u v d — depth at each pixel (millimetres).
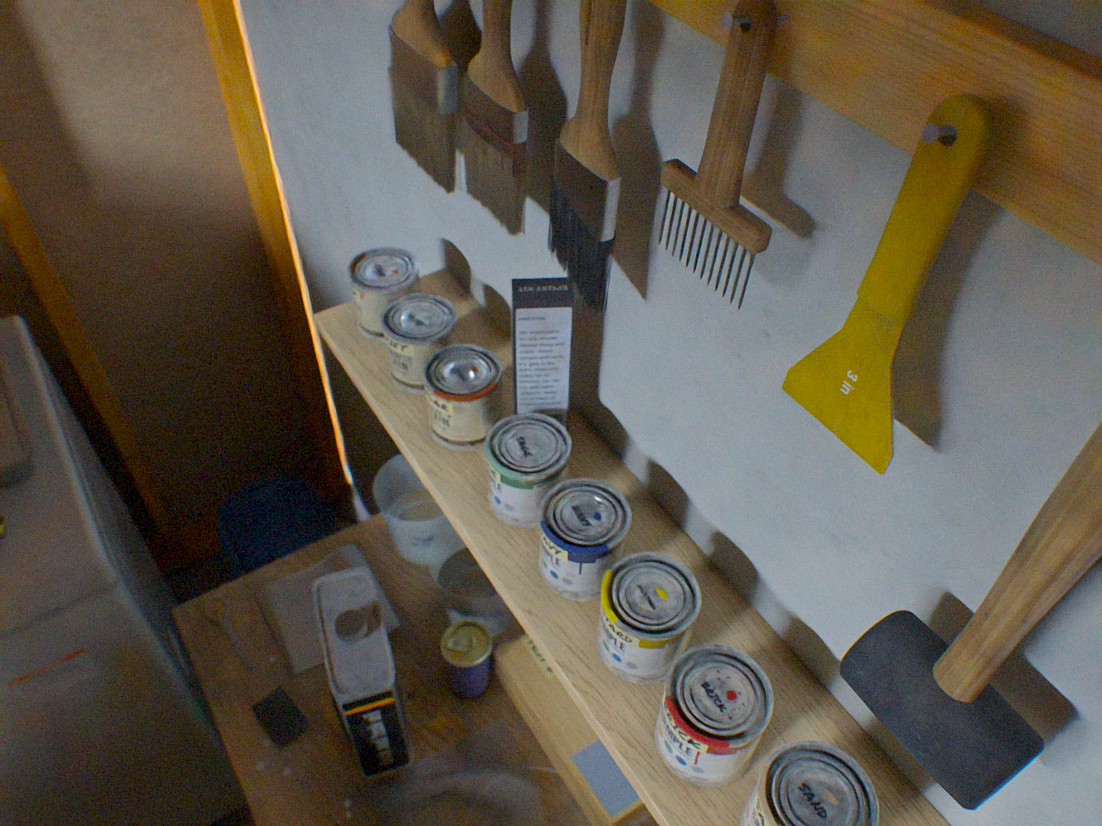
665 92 576
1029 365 422
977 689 452
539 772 1038
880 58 405
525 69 717
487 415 828
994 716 456
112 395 1711
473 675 1058
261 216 1674
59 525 1146
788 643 714
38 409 1287
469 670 1046
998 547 483
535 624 723
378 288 904
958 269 435
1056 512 366
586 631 719
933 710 464
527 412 807
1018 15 363
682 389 701
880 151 448
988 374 444
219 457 2082
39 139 1436
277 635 1151
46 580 1090
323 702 1093
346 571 983
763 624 726
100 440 1869
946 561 522
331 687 889
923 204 379
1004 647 423
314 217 1512
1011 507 465
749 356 609
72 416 1529
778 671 697
